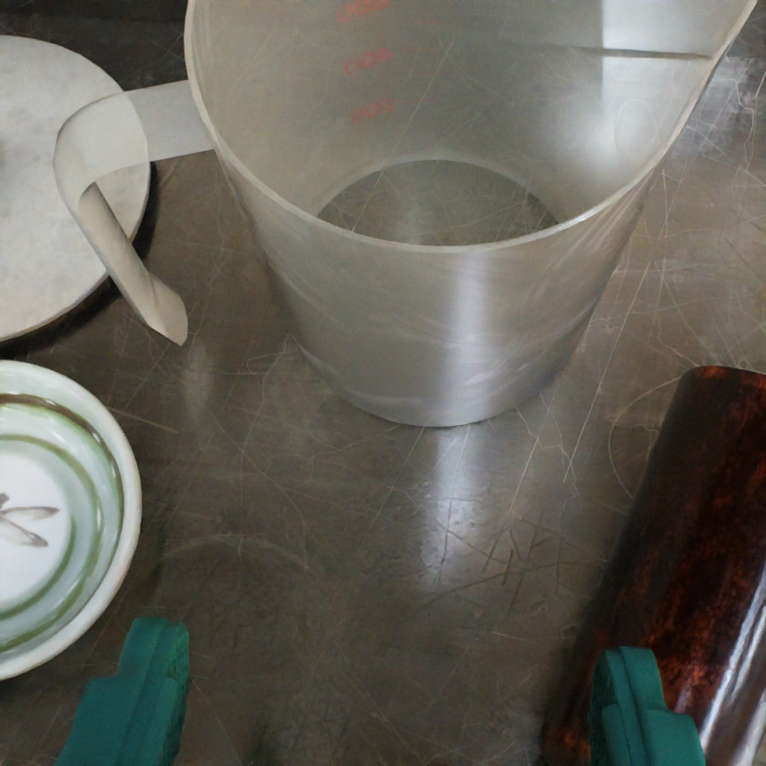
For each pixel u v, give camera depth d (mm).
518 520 373
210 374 392
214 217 413
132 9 436
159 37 440
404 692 355
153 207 415
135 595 367
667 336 393
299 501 377
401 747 350
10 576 362
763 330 393
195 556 371
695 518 310
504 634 360
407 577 367
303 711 354
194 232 411
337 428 385
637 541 319
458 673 357
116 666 360
